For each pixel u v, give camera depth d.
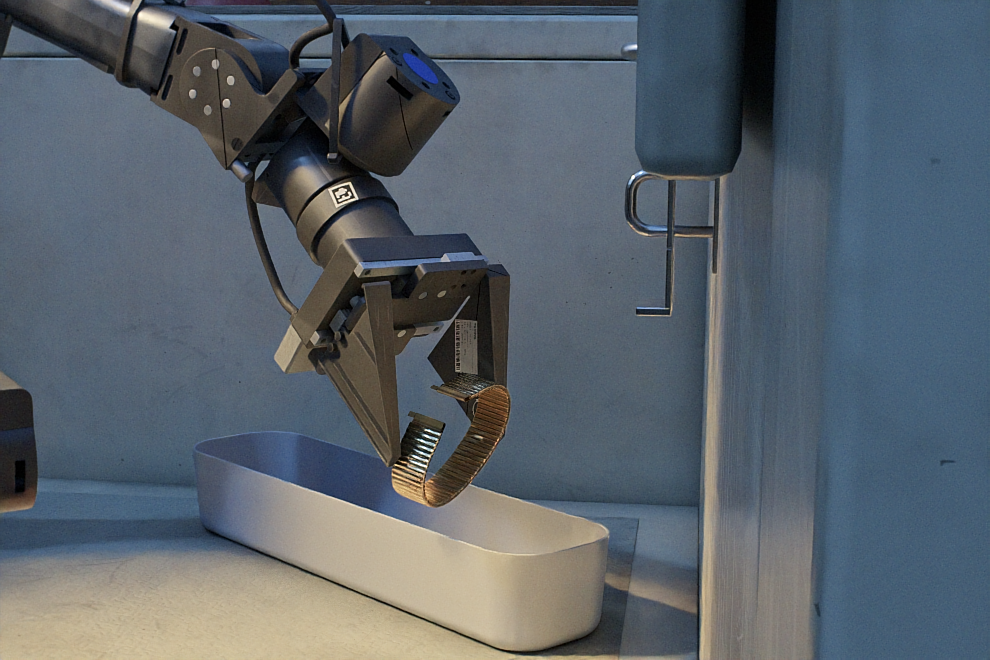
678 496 1.345
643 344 1.329
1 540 1.221
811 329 0.128
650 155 0.205
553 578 0.979
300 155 0.938
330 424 1.376
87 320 1.390
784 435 0.161
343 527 1.093
